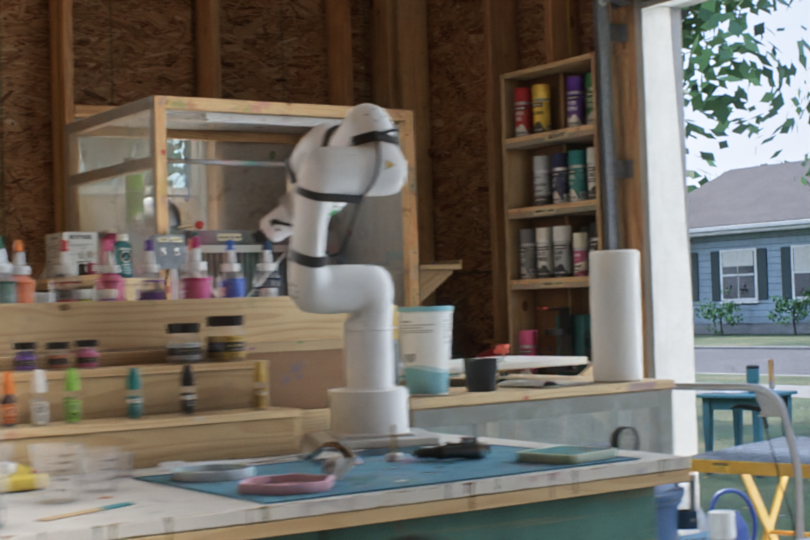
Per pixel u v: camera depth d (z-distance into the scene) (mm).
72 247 4876
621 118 5024
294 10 6065
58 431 2065
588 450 2064
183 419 2175
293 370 2599
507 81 5397
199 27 5774
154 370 2265
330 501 1731
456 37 6052
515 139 5331
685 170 5044
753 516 6052
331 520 1731
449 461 2089
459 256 6053
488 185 5883
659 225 4947
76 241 4885
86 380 2206
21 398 2147
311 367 2620
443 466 2027
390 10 6167
